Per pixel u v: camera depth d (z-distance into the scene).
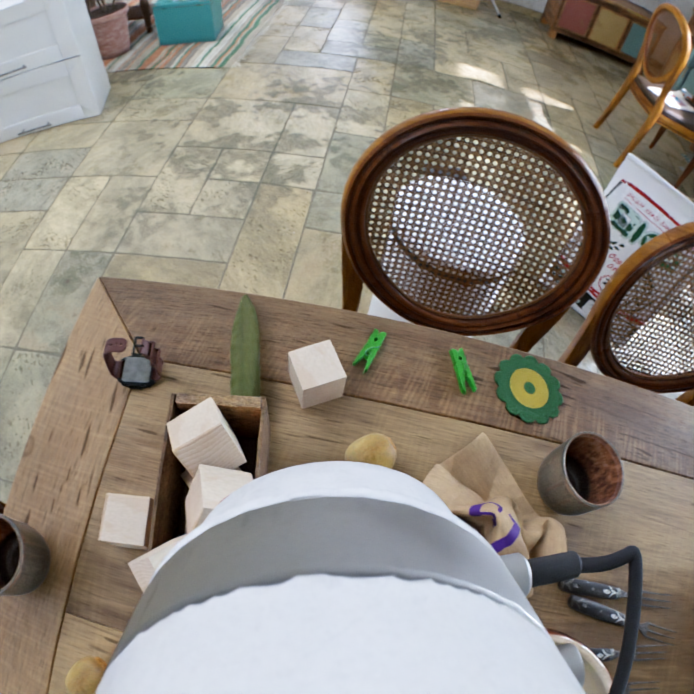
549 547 0.444
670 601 0.443
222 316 0.566
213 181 1.691
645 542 0.476
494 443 0.515
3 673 0.430
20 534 0.402
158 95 1.947
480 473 0.488
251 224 1.606
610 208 1.104
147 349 0.481
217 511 0.114
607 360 0.782
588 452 0.465
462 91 1.982
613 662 0.433
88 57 1.644
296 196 1.656
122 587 0.465
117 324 0.564
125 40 2.077
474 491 0.494
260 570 0.052
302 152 1.751
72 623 0.451
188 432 0.397
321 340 0.554
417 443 0.515
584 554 0.474
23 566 0.397
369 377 0.539
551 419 0.525
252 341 0.516
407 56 2.107
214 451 0.400
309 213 1.626
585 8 2.053
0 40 1.326
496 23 2.431
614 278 0.604
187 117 1.860
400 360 0.547
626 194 1.035
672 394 1.407
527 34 2.401
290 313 0.567
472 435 0.518
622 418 0.526
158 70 2.053
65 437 0.517
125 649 0.052
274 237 1.585
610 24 2.084
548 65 2.211
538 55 2.260
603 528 0.483
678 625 0.442
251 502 0.072
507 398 0.528
